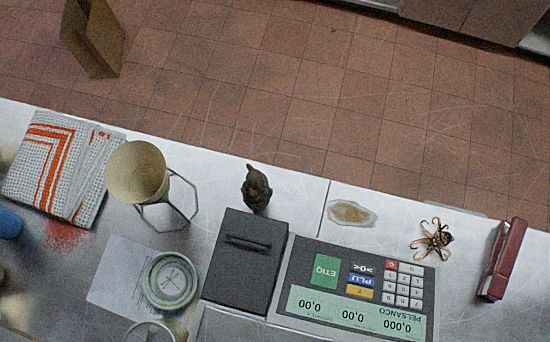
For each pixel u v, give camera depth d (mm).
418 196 1666
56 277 696
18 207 738
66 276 697
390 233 722
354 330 578
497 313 673
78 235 722
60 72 1866
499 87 1830
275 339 554
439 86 1829
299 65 1863
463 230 722
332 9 1965
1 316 670
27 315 673
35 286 690
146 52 1893
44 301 682
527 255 705
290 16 1951
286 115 1783
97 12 1623
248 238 596
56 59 1891
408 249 713
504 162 1711
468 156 1721
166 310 681
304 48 1892
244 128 1765
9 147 778
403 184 1683
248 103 1802
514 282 690
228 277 603
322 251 660
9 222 673
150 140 781
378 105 1798
